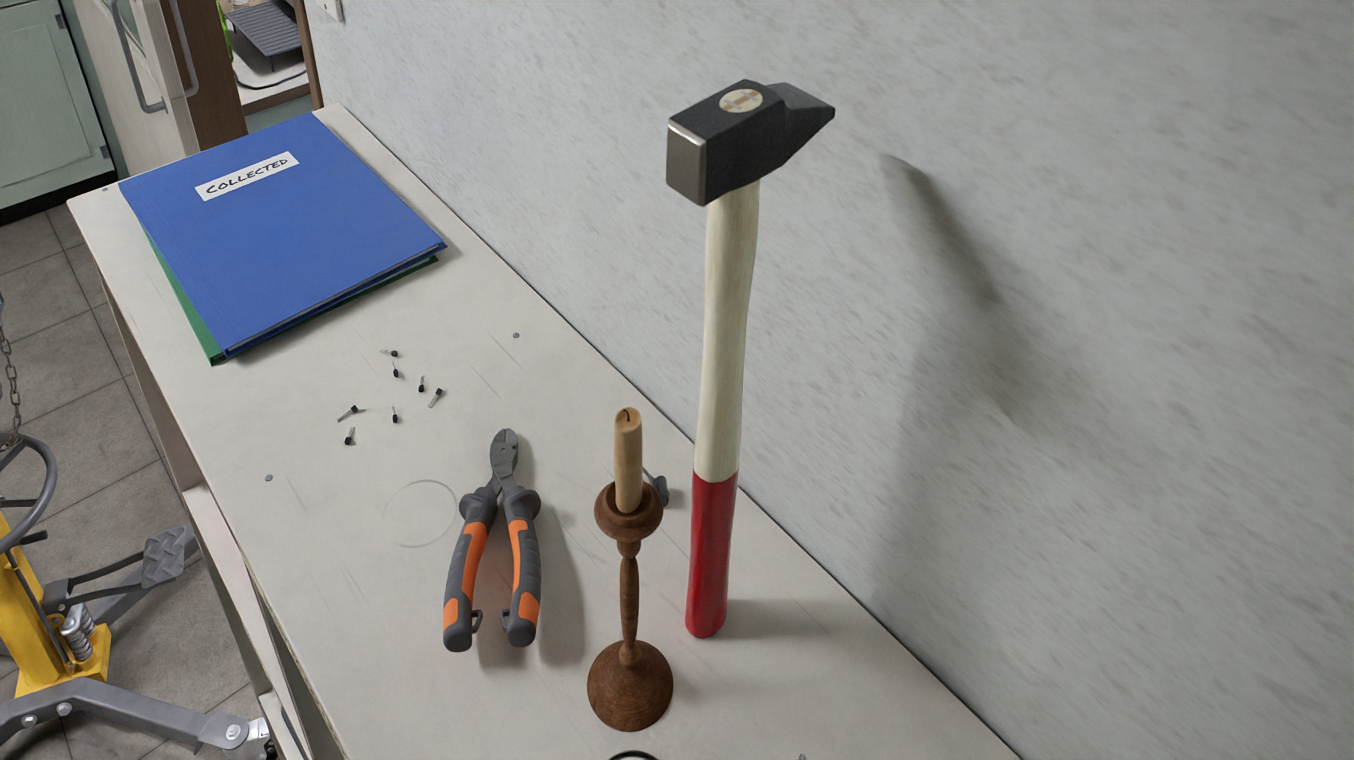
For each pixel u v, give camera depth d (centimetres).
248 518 66.6
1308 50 32.0
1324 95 32.1
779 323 60.8
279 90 229.2
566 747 54.9
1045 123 40.9
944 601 57.0
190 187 95.5
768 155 42.2
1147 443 42.2
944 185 46.5
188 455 116.9
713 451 51.4
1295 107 32.9
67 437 256.3
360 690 57.2
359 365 78.9
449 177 96.1
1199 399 39.5
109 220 93.8
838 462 60.8
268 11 253.2
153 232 89.4
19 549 179.7
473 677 58.1
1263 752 42.7
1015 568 51.3
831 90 50.4
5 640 183.5
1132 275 40.0
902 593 60.0
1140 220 38.9
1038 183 42.2
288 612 61.0
